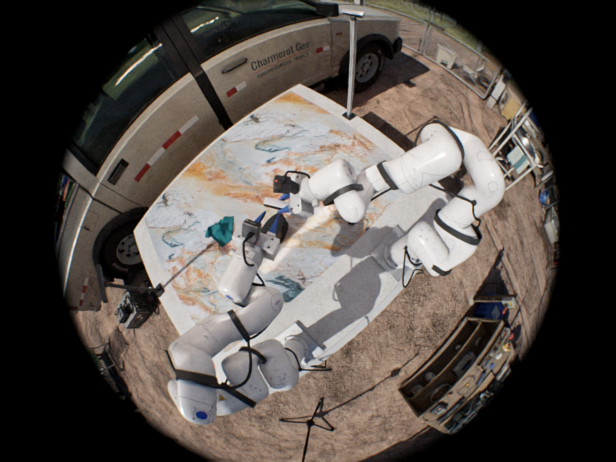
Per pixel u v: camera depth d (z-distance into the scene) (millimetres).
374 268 807
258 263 507
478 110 1940
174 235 930
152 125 793
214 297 827
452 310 1342
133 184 952
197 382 224
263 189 943
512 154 987
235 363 380
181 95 799
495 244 1425
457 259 423
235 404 302
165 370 1365
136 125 699
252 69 995
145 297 1614
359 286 794
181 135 1034
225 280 444
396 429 998
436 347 1267
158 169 1072
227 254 875
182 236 923
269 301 449
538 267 1174
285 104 1095
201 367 255
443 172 323
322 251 843
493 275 1346
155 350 1439
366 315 758
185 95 822
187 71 707
